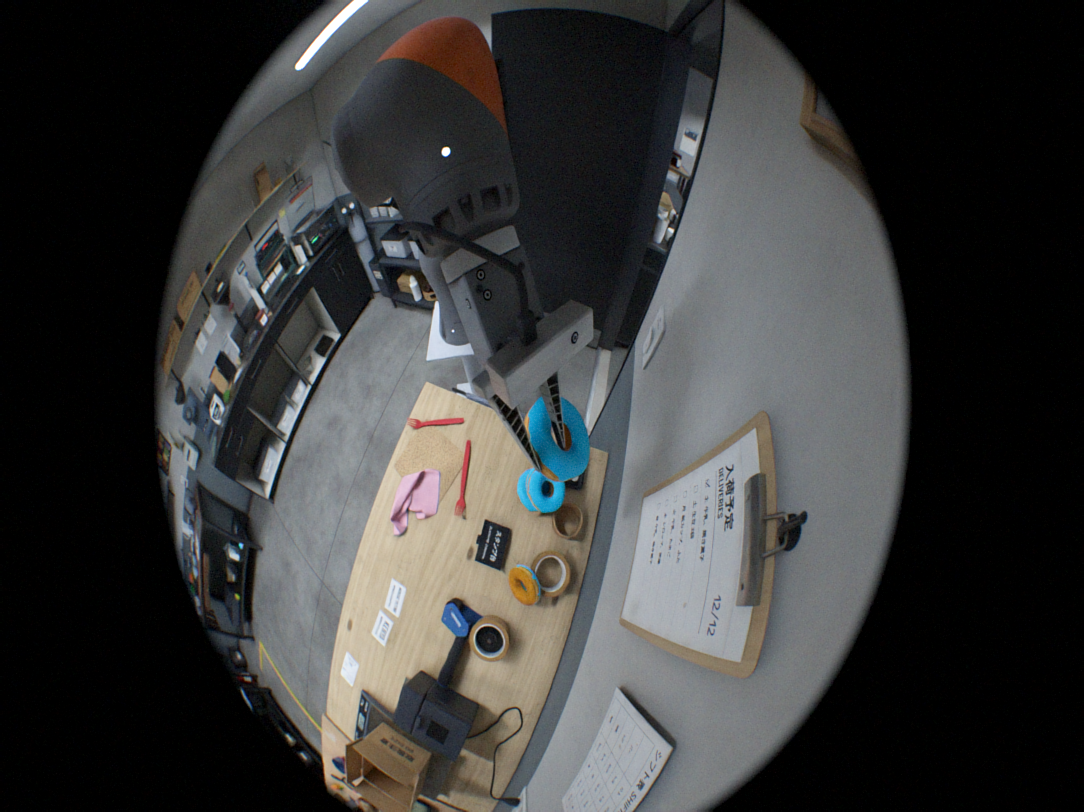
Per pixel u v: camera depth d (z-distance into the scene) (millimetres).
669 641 144
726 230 218
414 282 1957
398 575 542
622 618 247
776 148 78
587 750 150
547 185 1179
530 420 284
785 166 75
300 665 614
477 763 272
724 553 129
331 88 643
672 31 265
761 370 148
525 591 528
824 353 69
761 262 147
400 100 82
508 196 154
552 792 114
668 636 148
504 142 137
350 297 1960
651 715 113
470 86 97
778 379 122
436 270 768
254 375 971
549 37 512
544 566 586
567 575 534
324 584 1070
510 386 153
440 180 122
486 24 530
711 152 235
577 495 673
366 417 1700
